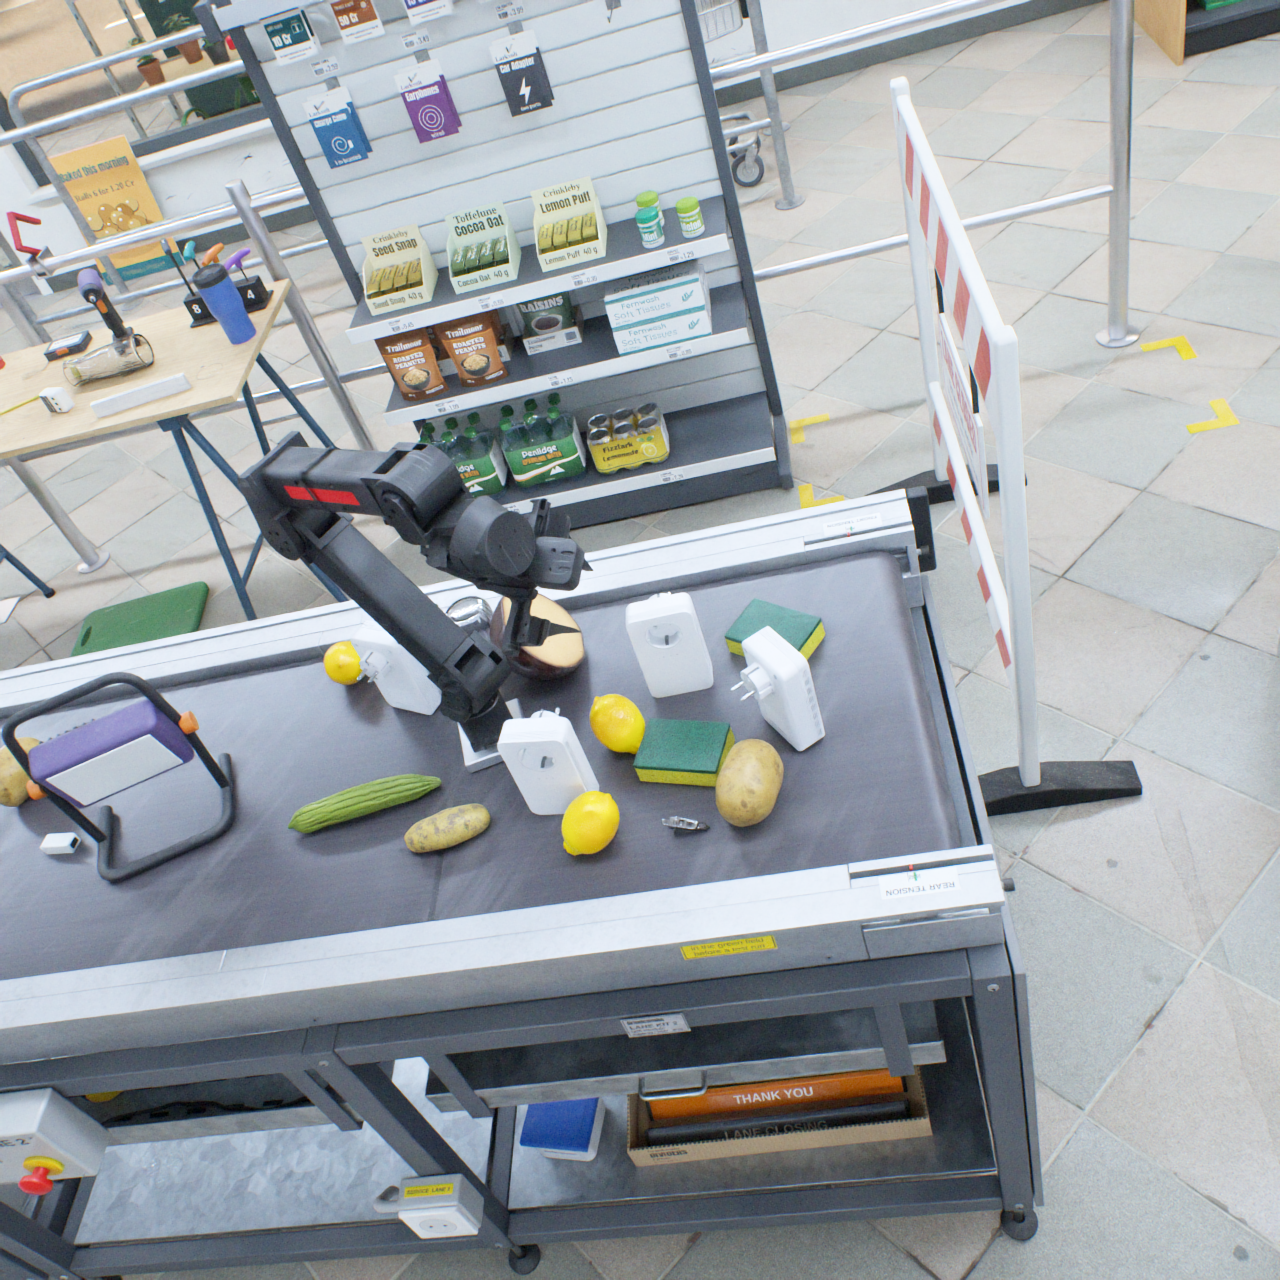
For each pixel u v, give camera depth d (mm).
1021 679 1958
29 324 4576
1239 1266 1591
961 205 3868
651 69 2614
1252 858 1995
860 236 3908
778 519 1582
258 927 1353
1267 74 3921
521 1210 1916
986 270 3543
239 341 2784
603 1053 1486
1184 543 2544
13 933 1456
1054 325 3247
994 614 2142
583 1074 1473
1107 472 2770
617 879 1260
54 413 2805
